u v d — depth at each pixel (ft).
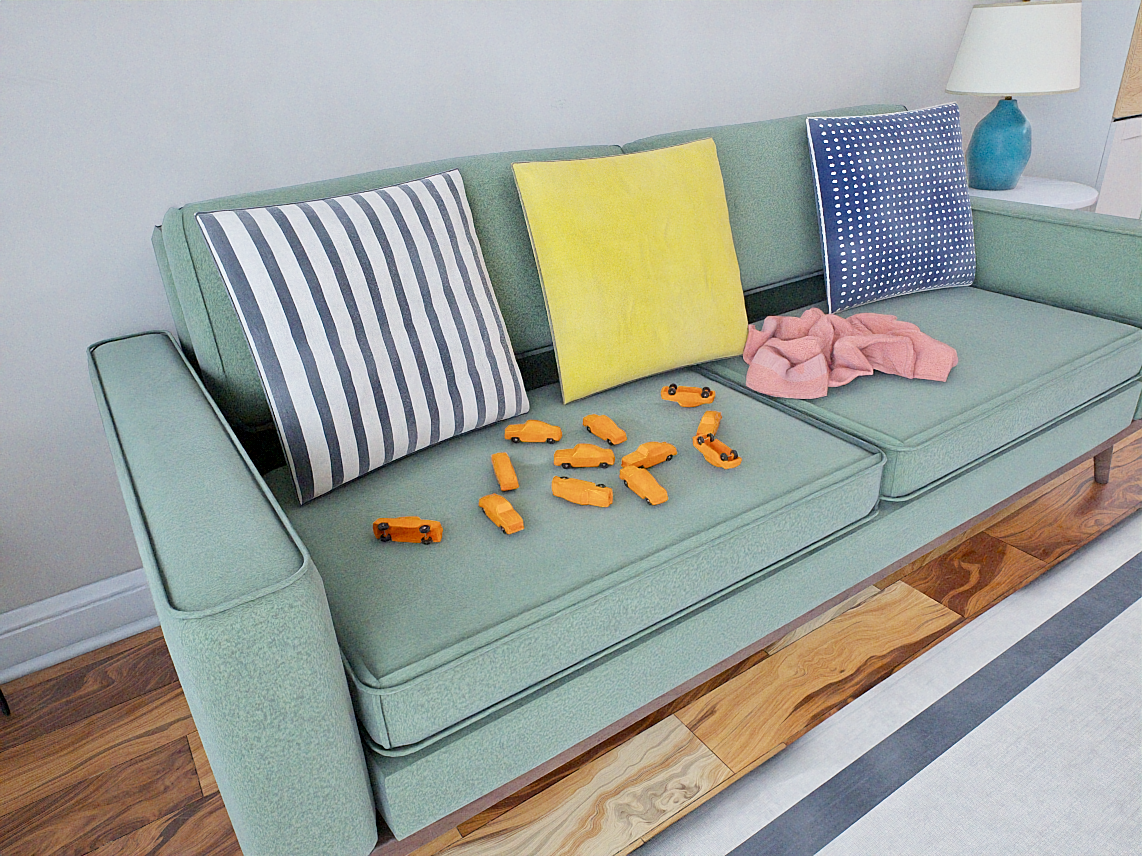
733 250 4.957
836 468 3.920
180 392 3.640
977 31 6.811
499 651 2.964
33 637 4.906
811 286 7.033
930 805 3.806
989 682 4.482
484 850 3.716
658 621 3.460
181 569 2.423
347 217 3.754
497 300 4.701
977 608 5.052
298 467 3.715
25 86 3.979
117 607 5.129
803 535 3.805
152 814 3.976
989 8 6.692
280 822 2.632
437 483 3.909
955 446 4.333
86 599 5.014
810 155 5.730
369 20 4.756
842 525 3.990
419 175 4.353
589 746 3.590
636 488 3.697
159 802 4.037
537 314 4.873
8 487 4.576
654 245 4.619
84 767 4.257
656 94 6.070
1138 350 5.312
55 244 4.284
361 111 4.917
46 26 3.942
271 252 3.545
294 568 2.450
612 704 3.465
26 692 4.779
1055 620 4.907
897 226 5.716
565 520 3.568
